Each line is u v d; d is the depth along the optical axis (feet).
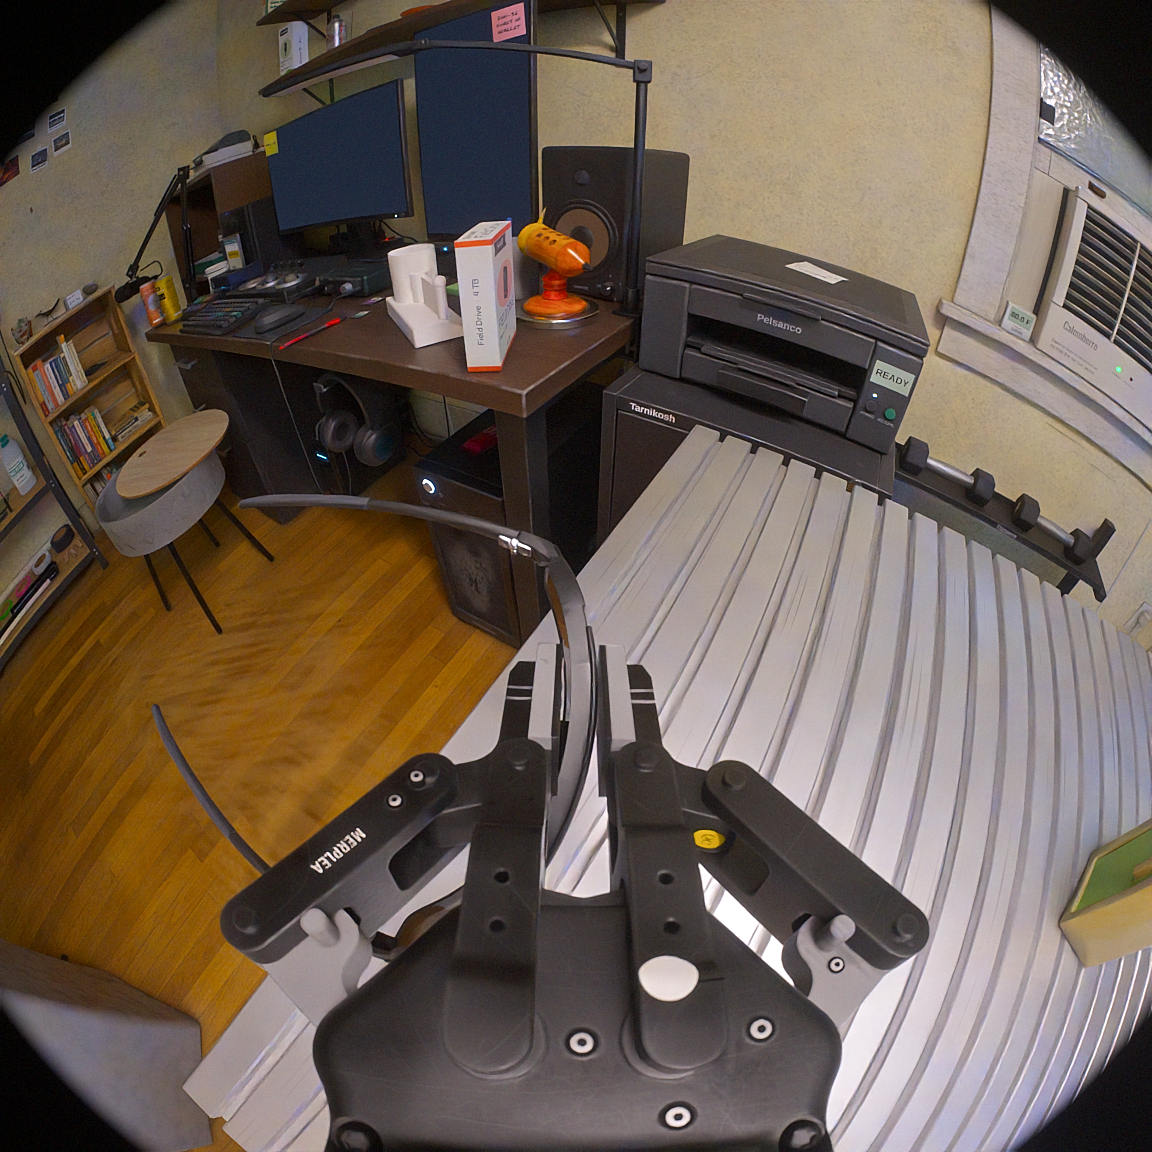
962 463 2.935
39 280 2.525
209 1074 0.410
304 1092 0.449
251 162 3.260
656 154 1.903
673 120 2.326
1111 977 0.375
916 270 2.268
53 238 2.369
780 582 1.280
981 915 0.639
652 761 0.322
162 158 3.100
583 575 1.238
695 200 2.727
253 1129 0.348
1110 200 0.972
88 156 2.030
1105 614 2.665
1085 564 2.295
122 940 1.956
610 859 0.327
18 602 3.443
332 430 2.799
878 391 1.706
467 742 0.952
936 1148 0.275
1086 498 2.351
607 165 1.866
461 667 3.788
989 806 0.797
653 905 0.221
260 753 3.212
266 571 4.425
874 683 1.029
